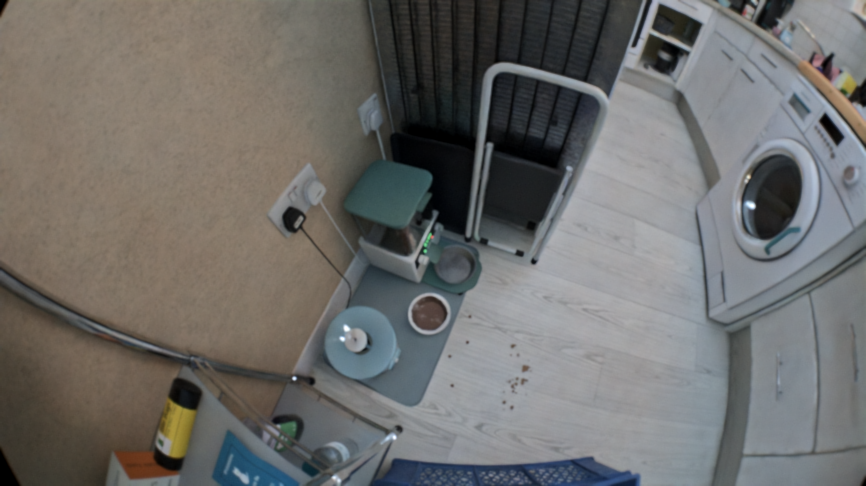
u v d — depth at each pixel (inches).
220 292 15.43
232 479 8.32
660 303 31.80
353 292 35.12
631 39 13.32
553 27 15.36
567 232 38.83
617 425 24.18
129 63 5.67
